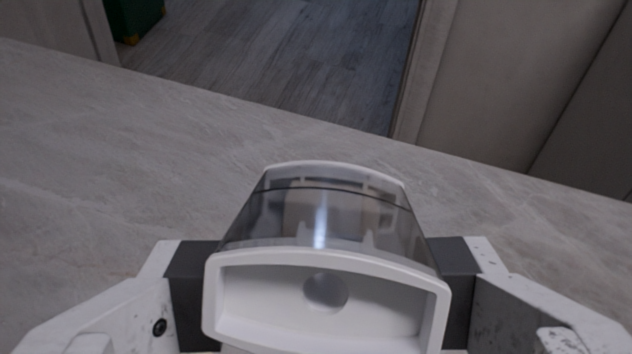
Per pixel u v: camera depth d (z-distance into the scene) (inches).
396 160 18.74
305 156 18.63
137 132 18.96
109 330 3.18
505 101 43.48
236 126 19.44
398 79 68.32
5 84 20.31
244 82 66.18
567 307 3.10
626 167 26.52
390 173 18.31
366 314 3.39
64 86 20.41
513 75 41.36
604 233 17.08
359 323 3.41
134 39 69.31
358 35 74.46
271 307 3.41
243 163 18.24
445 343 3.81
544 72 40.21
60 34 50.07
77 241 15.77
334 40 73.31
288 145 18.94
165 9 74.72
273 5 78.47
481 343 3.64
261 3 78.67
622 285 15.79
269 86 65.93
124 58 68.14
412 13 79.18
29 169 17.53
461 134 47.84
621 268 16.20
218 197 17.20
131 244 15.82
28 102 19.70
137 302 3.36
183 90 20.62
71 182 17.26
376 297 3.35
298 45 72.05
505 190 18.09
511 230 16.96
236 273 3.37
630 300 15.45
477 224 17.05
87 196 16.92
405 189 17.87
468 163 18.84
